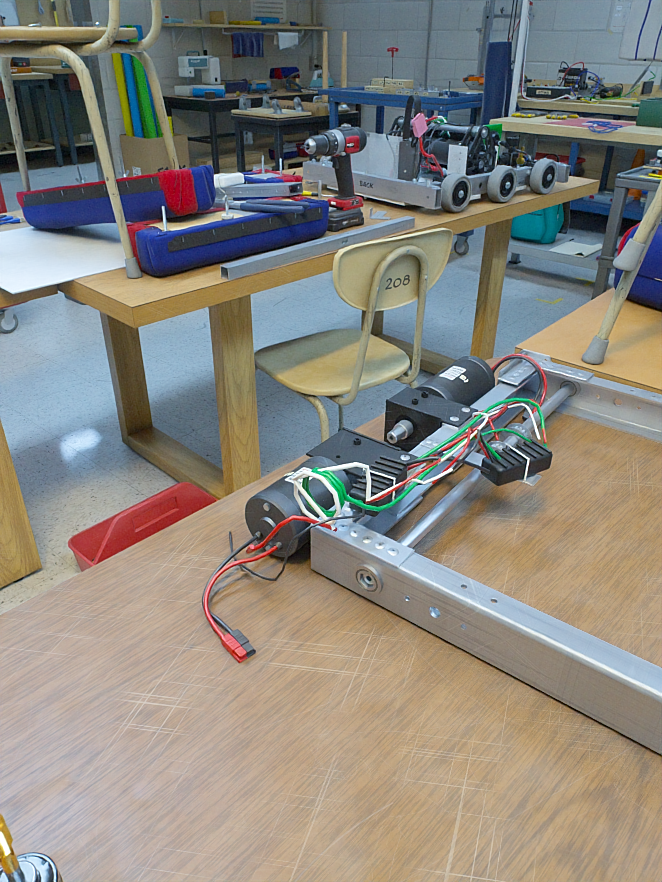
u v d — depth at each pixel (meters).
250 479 1.825
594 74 4.456
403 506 0.676
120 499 1.953
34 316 3.204
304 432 2.294
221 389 1.654
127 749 0.455
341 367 1.746
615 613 0.568
